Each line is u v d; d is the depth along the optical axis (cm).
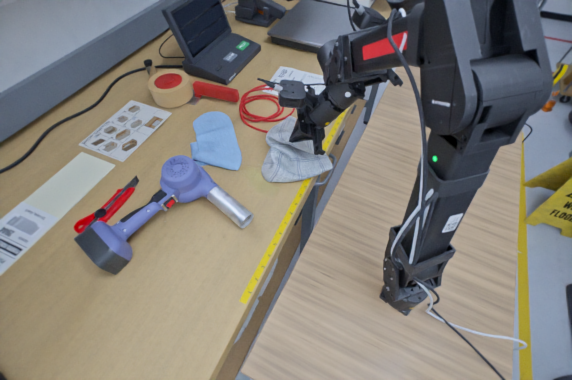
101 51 83.2
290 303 50.0
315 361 45.0
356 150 71.1
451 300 50.6
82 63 79.6
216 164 67.0
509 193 64.3
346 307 49.8
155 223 59.2
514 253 56.0
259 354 45.4
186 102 80.5
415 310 49.6
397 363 45.0
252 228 59.0
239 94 84.0
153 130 74.8
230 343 48.1
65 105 80.2
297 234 136.0
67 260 54.4
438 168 29.8
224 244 56.9
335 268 53.8
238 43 94.0
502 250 56.3
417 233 32.9
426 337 47.2
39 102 73.3
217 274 53.4
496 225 59.5
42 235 57.1
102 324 48.1
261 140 73.4
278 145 68.6
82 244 48.7
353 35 41.6
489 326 48.3
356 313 49.2
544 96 24.2
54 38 75.5
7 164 67.6
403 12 31.0
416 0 46.2
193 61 84.7
